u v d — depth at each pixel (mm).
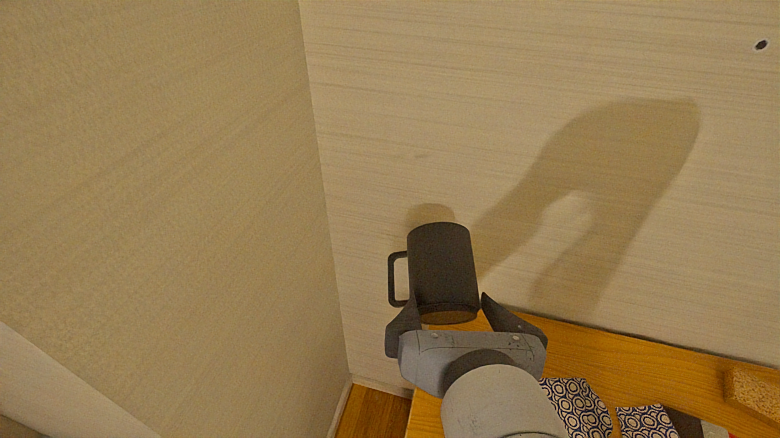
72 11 201
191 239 332
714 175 444
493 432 189
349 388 1150
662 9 350
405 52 442
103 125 231
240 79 357
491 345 280
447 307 373
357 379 1153
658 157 447
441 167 542
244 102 370
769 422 541
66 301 229
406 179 575
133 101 249
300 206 554
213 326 390
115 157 243
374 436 1067
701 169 443
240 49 348
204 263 356
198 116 311
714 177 445
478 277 688
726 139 413
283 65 430
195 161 318
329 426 1032
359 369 1129
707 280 553
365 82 482
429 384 273
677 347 674
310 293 670
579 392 571
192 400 378
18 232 196
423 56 440
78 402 336
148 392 314
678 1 343
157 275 299
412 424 539
